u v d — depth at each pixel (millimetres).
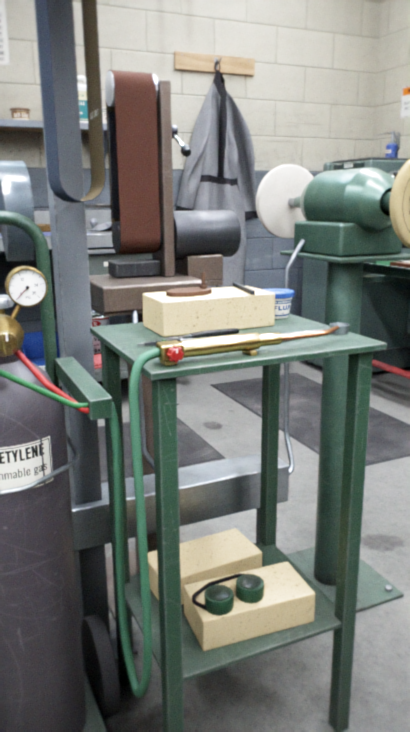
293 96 3707
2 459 920
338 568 1151
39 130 3097
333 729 1237
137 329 1144
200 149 3398
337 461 1581
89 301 1221
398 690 1334
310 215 1485
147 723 1255
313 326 1157
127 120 1405
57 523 1002
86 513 1306
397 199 1167
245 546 1307
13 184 1259
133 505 1349
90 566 1363
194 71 3424
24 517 955
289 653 1446
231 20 3442
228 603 1090
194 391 3438
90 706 1222
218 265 1577
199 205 3561
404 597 1645
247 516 2074
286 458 2536
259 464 1508
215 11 3393
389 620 1556
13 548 961
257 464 1509
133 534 1367
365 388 1043
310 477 2361
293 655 1439
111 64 3234
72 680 1090
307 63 3694
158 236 1501
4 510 941
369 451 2587
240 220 3714
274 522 1417
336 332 1083
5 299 936
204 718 1266
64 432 1010
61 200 1153
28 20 3025
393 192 1171
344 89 3839
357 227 1361
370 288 3517
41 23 1014
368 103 3934
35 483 932
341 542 1132
